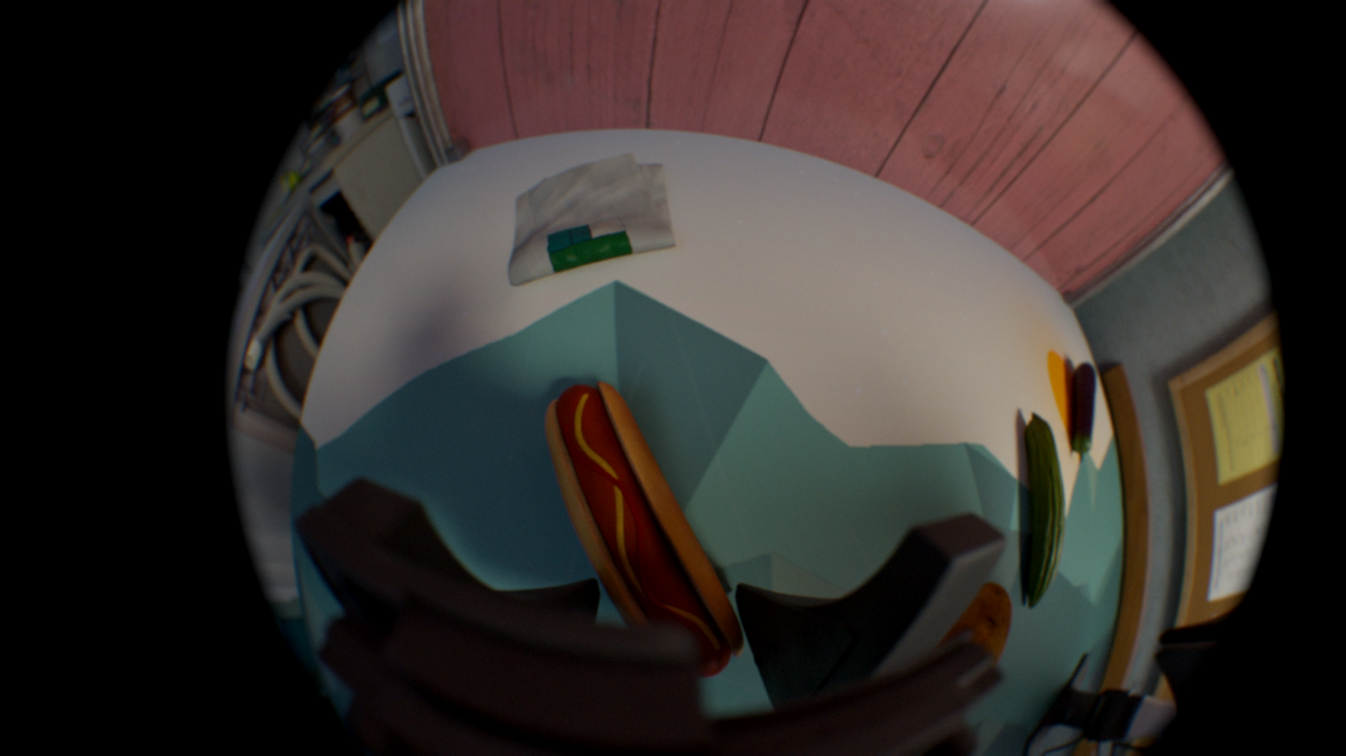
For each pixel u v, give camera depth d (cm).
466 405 12.5
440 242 14.9
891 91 20.2
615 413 11.9
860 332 20.7
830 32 14.5
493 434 12.5
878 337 21.0
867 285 22.8
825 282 21.6
